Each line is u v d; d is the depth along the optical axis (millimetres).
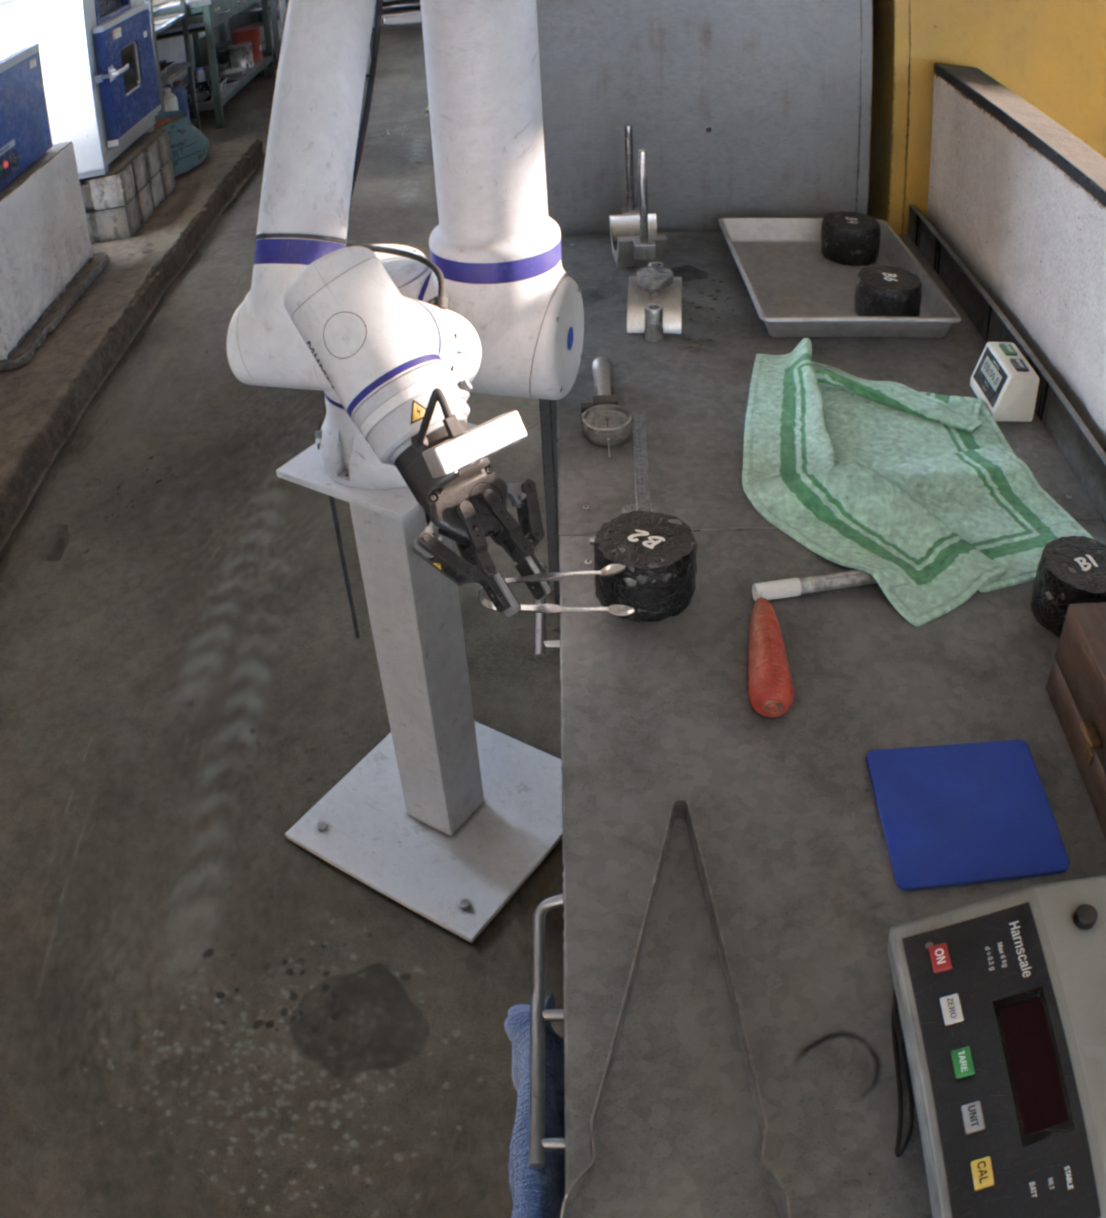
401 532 1610
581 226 1981
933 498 1252
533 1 1154
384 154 5320
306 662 2414
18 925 1876
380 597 1726
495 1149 1546
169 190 4807
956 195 1719
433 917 1876
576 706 1035
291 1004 1758
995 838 877
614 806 941
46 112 3626
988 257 1613
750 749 982
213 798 2120
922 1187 650
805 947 819
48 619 2576
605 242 1904
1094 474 1235
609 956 826
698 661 1073
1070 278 1314
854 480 1224
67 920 1889
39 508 2966
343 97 1125
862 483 1225
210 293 4051
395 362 1011
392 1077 1650
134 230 4408
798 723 1003
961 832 886
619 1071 748
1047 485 1278
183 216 4521
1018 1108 615
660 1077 742
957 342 1575
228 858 2004
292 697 2332
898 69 1766
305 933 1871
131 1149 1531
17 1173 1469
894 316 1585
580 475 1330
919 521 1202
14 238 3417
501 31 1141
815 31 1733
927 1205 638
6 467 2956
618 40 1760
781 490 1248
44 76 3851
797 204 1944
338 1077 1650
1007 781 924
